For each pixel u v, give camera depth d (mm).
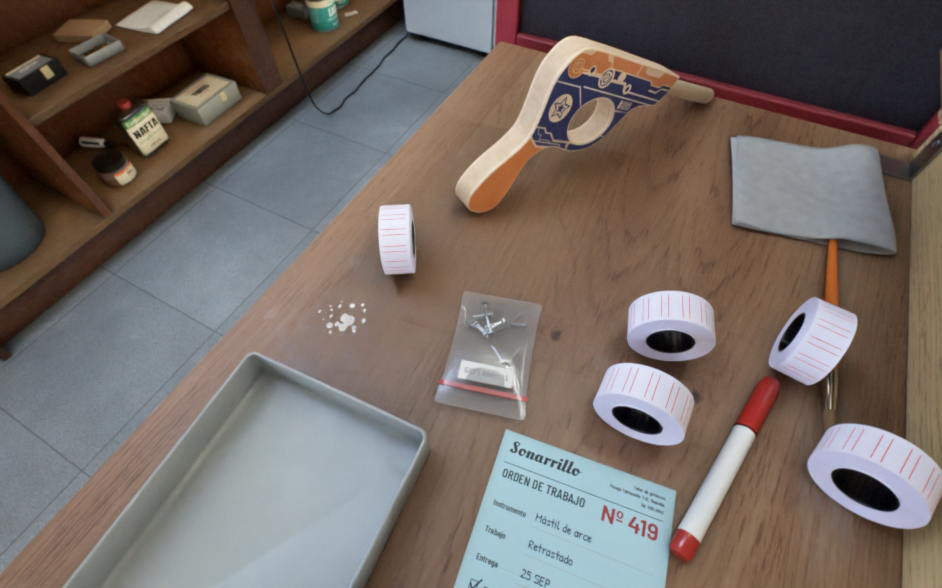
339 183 1532
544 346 331
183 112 1485
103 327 1240
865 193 390
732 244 380
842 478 264
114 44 1180
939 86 436
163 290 1304
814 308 288
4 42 1204
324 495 275
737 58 499
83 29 1226
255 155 1620
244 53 1477
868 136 485
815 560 255
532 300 353
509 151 371
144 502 258
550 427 299
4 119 1053
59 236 1237
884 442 240
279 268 1339
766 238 383
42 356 1195
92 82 1125
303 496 275
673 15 499
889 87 454
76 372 1167
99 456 1049
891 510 244
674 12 496
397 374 322
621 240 385
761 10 459
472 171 380
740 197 399
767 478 279
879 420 297
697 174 427
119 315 1260
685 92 442
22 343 1217
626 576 252
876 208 380
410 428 273
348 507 271
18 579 257
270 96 1594
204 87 1507
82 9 1320
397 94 1805
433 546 262
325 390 292
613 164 437
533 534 264
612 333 336
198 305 1273
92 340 1218
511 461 287
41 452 1057
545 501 273
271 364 301
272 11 1861
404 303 354
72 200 1313
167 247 1392
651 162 437
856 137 451
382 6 1916
